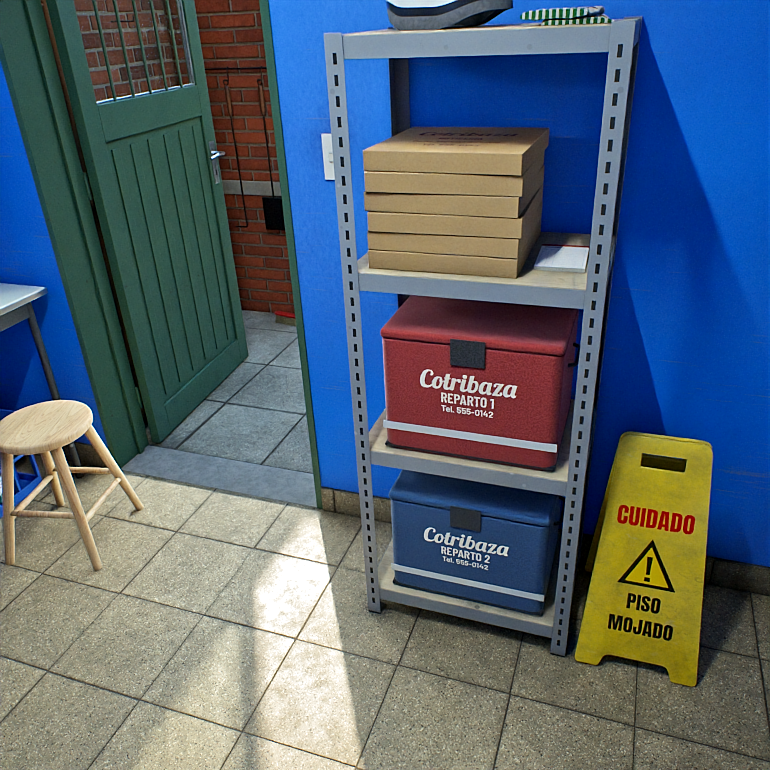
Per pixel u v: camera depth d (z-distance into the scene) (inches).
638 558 67.78
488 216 55.27
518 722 66.40
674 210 63.90
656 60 58.94
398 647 74.87
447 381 63.03
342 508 94.65
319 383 86.66
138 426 109.40
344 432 88.97
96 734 67.18
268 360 139.27
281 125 72.56
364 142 70.59
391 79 65.79
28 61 82.72
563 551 66.36
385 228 58.51
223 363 130.95
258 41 133.57
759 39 55.93
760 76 57.05
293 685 71.15
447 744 64.70
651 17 57.65
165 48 138.46
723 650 72.77
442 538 71.96
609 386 74.03
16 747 66.33
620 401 74.40
